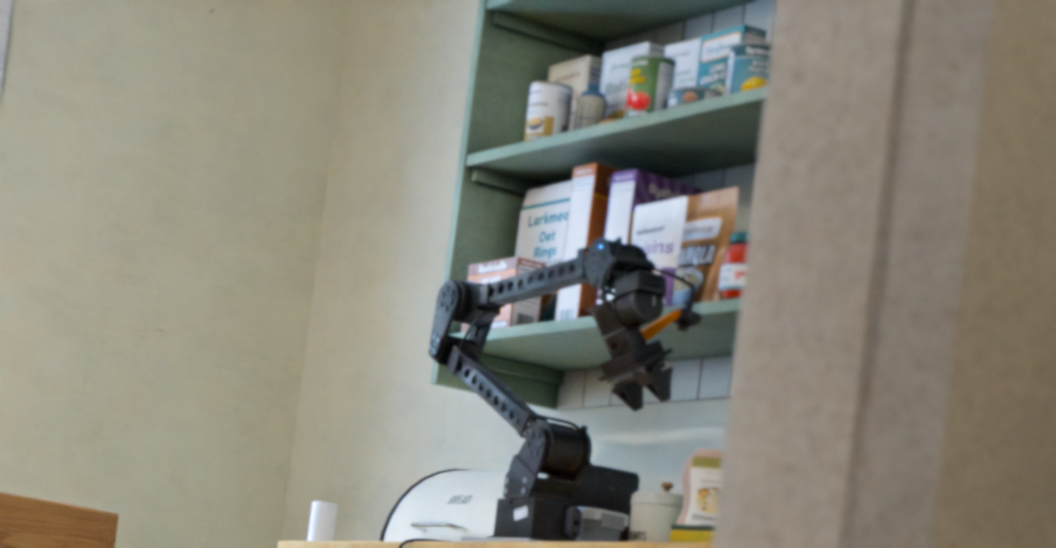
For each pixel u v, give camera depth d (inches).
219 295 212.45
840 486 62.15
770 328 65.31
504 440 188.44
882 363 62.04
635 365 147.39
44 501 155.20
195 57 211.26
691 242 162.37
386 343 205.09
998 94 64.35
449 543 154.07
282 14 215.25
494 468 189.04
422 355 200.09
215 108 212.19
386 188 208.70
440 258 199.90
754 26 169.20
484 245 179.46
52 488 205.16
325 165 217.35
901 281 62.26
